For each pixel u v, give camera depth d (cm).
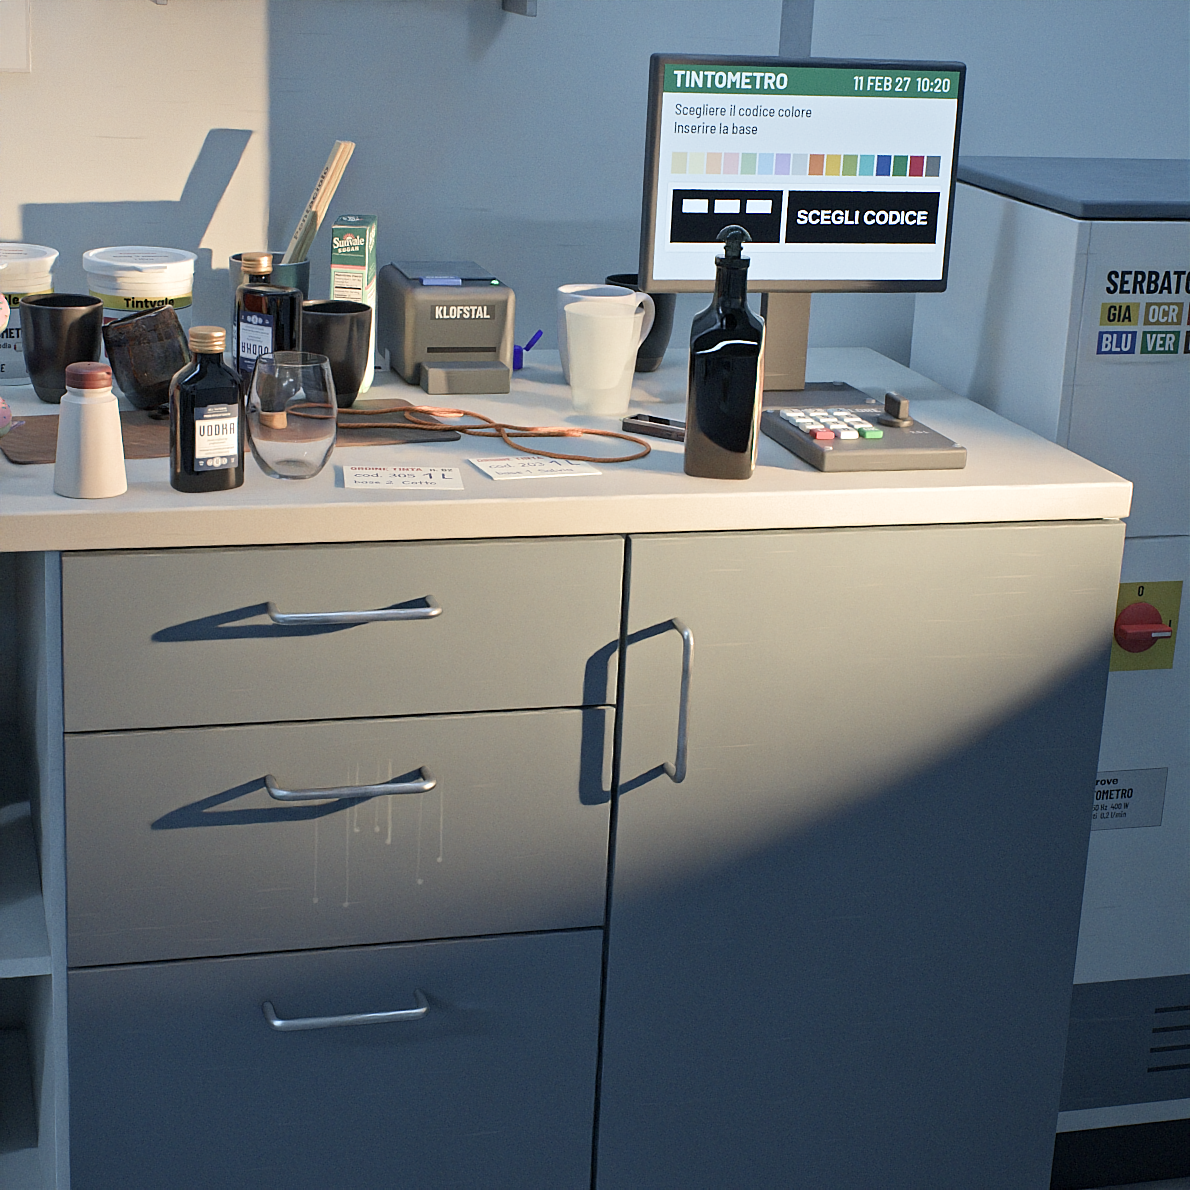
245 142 255.2
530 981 218.8
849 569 215.8
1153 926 263.7
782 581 214.3
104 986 207.3
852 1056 231.0
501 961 217.4
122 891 205.2
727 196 238.2
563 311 248.6
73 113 249.5
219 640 201.2
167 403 234.6
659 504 208.8
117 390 239.3
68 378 197.2
